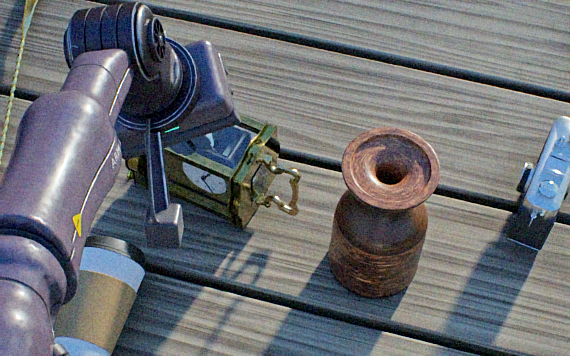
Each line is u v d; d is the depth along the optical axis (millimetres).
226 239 819
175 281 795
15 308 354
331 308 784
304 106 904
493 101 910
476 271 803
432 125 892
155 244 611
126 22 530
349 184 673
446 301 787
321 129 888
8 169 420
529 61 938
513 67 934
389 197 671
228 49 944
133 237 819
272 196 817
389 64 936
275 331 770
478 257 811
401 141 699
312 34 956
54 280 380
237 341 765
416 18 970
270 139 783
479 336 769
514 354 763
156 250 812
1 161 864
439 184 854
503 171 863
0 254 371
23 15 969
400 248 719
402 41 952
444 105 906
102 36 531
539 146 880
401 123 893
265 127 786
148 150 599
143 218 830
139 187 849
